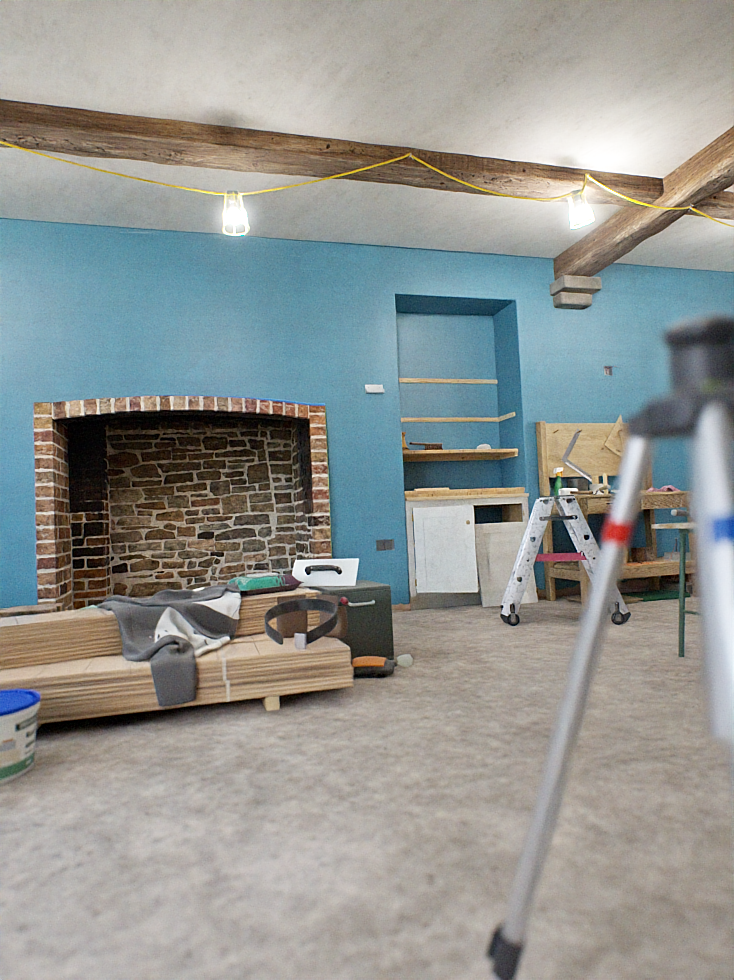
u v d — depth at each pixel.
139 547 4.904
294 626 2.647
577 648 0.716
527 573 3.882
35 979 0.984
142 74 2.844
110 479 4.879
